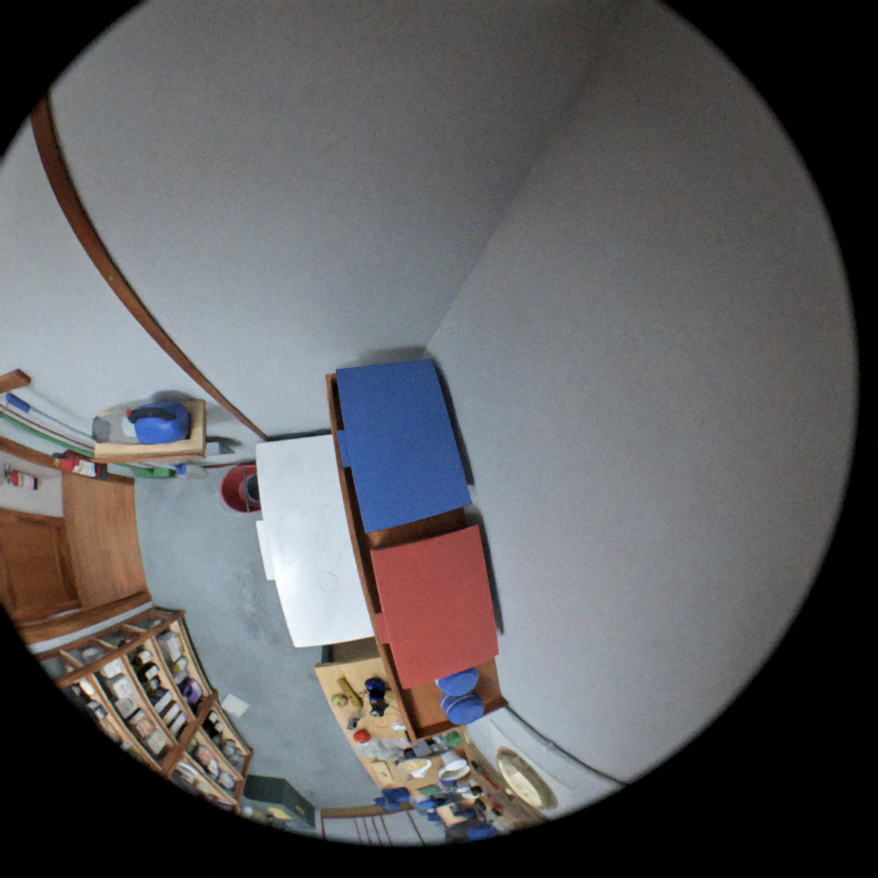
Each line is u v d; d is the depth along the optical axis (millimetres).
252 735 614
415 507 400
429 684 331
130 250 191
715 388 104
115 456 456
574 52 87
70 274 153
